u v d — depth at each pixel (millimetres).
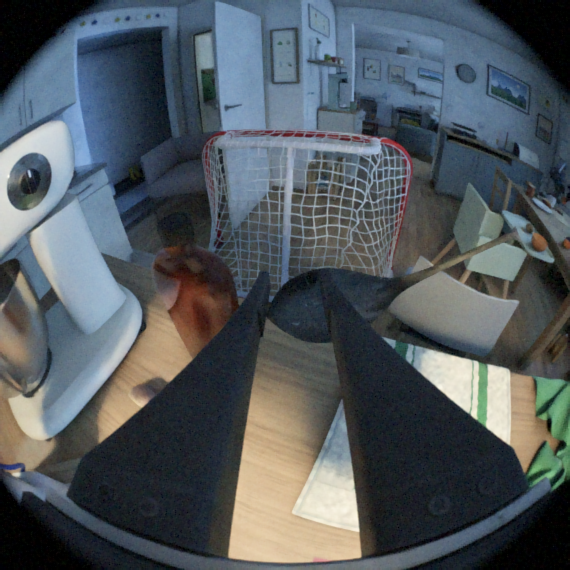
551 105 1369
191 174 2187
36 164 179
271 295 1726
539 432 214
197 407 55
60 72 790
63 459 216
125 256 1876
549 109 1444
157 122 3786
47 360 289
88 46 1538
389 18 1815
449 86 2189
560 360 1127
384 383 58
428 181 3255
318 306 137
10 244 183
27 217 196
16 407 220
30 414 221
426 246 2096
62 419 242
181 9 1515
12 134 706
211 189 1818
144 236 2330
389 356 67
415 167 3686
